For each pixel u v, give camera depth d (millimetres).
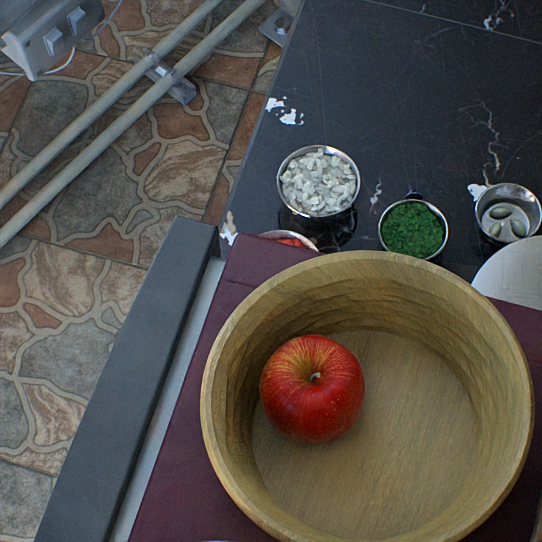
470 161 1609
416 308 928
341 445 920
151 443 943
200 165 2502
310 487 907
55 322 2369
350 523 896
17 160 2512
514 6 1708
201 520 903
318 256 987
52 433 2280
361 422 927
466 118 1635
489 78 1660
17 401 2306
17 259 2424
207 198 2472
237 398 904
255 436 923
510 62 1670
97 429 935
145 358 958
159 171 2498
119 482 918
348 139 1624
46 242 2439
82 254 2426
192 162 2505
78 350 2346
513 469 843
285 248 990
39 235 2444
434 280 906
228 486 842
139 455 939
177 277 985
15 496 2232
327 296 924
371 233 1569
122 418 938
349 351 894
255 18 2644
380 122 1634
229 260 988
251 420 927
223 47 2615
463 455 915
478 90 1653
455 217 1577
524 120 1634
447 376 940
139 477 932
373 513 899
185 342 976
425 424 925
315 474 911
